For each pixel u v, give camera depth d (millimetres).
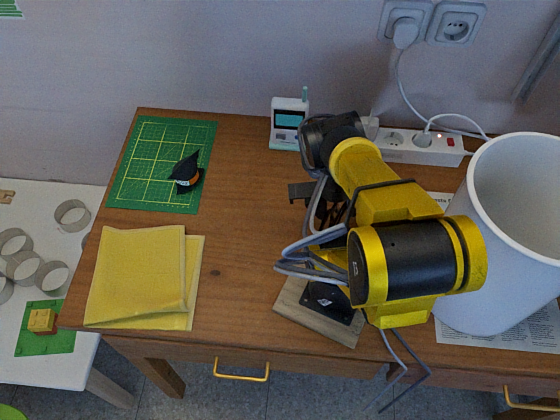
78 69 910
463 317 664
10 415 1108
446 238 329
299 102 828
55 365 985
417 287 327
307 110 830
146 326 710
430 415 1378
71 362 989
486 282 569
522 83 819
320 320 708
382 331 697
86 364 987
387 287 320
